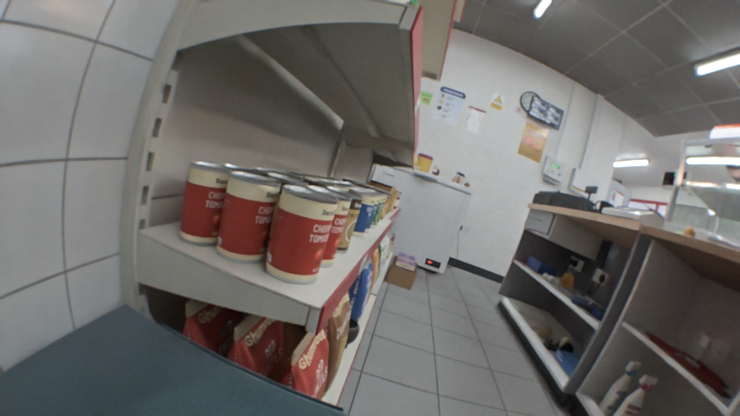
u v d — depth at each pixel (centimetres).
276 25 23.5
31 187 13.7
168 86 27.5
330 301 34.2
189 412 21.8
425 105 286.3
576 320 189.4
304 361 41.5
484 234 318.1
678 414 74.8
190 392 24.1
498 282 329.9
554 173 285.2
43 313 18.5
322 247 36.0
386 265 192.7
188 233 34.2
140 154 28.2
